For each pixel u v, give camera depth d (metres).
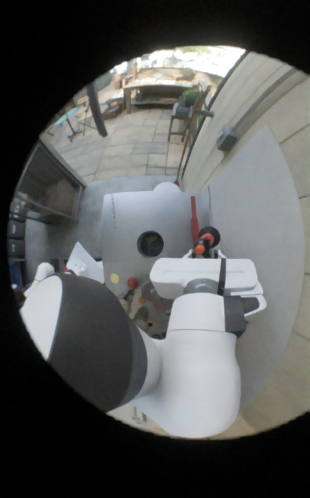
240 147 0.295
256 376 0.208
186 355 0.070
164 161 1.421
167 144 1.429
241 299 0.120
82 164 0.886
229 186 0.388
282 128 0.138
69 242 0.888
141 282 0.519
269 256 0.247
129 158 1.221
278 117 0.129
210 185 0.549
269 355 0.197
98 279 0.511
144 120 1.238
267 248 0.253
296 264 0.179
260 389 0.159
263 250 0.266
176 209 0.597
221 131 0.305
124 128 1.110
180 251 0.599
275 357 0.175
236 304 0.115
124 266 0.492
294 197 0.171
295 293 0.174
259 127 0.196
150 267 0.541
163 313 0.548
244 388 0.236
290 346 0.151
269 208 0.237
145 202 0.539
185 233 0.611
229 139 0.299
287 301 0.190
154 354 0.064
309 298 0.144
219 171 0.452
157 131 1.355
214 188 0.508
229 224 0.412
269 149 0.194
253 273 0.188
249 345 0.287
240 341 0.339
